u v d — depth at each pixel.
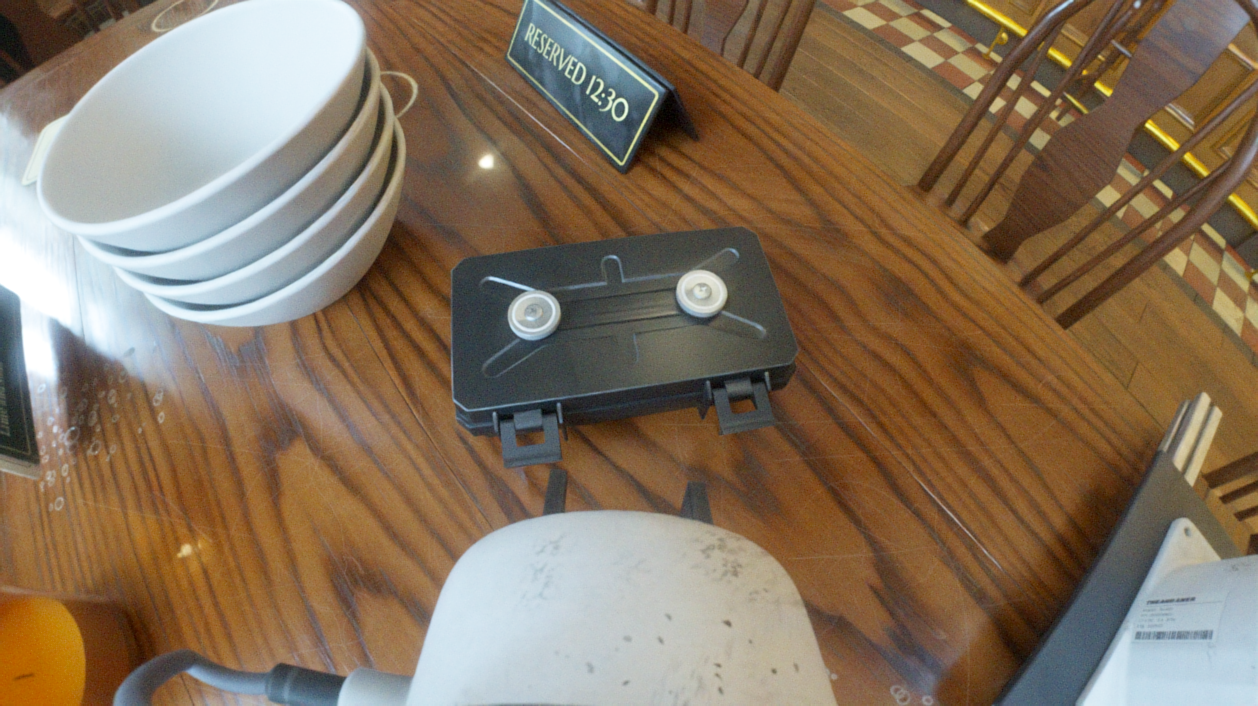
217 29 0.188
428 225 0.278
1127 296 1.259
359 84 0.174
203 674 0.066
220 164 0.206
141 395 0.219
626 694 0.058
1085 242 1.346
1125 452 0.236
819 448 0.231
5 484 0.187
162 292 0.157
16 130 0.322
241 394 0.225
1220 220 1.452
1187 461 0.217
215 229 0.149
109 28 0.404
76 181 0.148
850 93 1.563
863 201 0.306
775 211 0.296
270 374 0.231
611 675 0.061
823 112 1.496
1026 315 0.275
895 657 0.189
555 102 0.325
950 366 0.255
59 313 0.237
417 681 0.068
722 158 0.314
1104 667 0.158
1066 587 0.202
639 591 0.074
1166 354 1.172
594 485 0.218
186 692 0.160
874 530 0.214
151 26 0.399
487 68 0.349
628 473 0.222
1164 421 1.069
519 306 0.208
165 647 0.167
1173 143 1.395
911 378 0.250
